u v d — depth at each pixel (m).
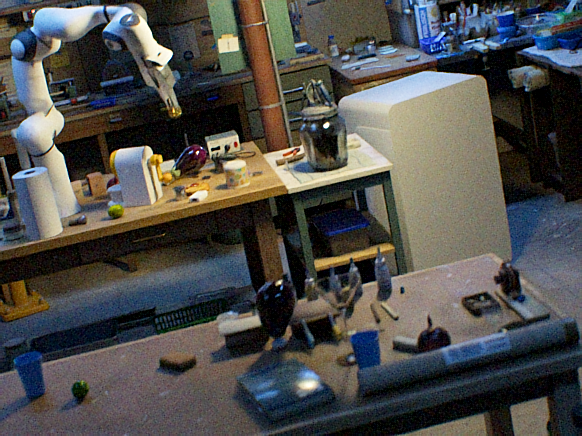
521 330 2.726
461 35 6.395
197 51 6.745
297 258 5.195
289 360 2.889
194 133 6.888
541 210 6.070
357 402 2.674
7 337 5.800
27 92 4.408
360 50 6.668
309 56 6.292
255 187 4.416
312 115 4.446
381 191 5.159
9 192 4.436
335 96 6.642
